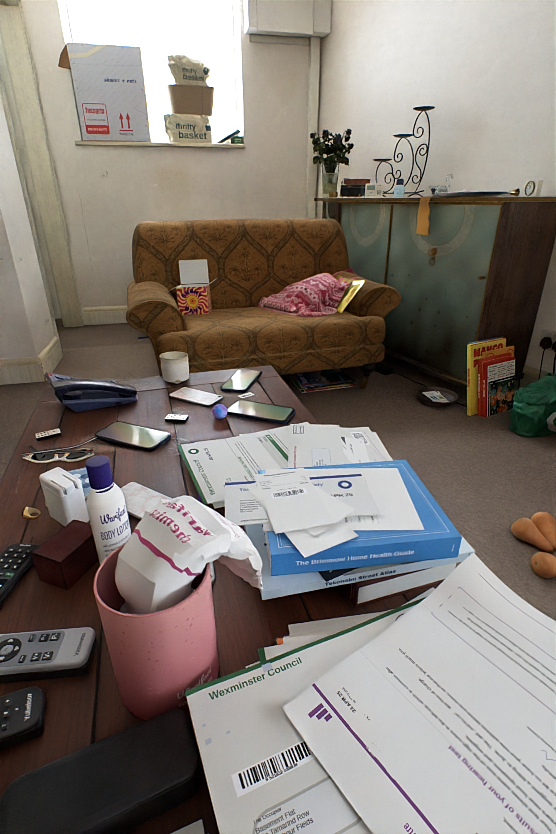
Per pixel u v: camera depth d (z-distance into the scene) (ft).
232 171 11.308
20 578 2.031
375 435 3.310
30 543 2.259
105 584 1.476
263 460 2.882
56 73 9.782
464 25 7.382
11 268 7.490
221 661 1.679
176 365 4.072
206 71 10.442
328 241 8.519
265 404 3.695
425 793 1.151
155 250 7.670
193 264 7.655
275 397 3.909
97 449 3.106
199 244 7.864
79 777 1.230
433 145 8.392
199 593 1.368
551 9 6.238
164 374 4.136
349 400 7.492
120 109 10.242
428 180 8.657
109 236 11.328
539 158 6.788
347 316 7.294
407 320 8.238
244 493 2.142
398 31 8.546
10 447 6.108
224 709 1.356
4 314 7.760
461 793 1.154
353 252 9.260
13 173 7.857
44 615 1.868
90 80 9.910
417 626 1.595
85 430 3.363
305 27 9.951
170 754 1.280
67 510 2.285
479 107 7.450
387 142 9.365
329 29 10.060
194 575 1.386
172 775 1.234
